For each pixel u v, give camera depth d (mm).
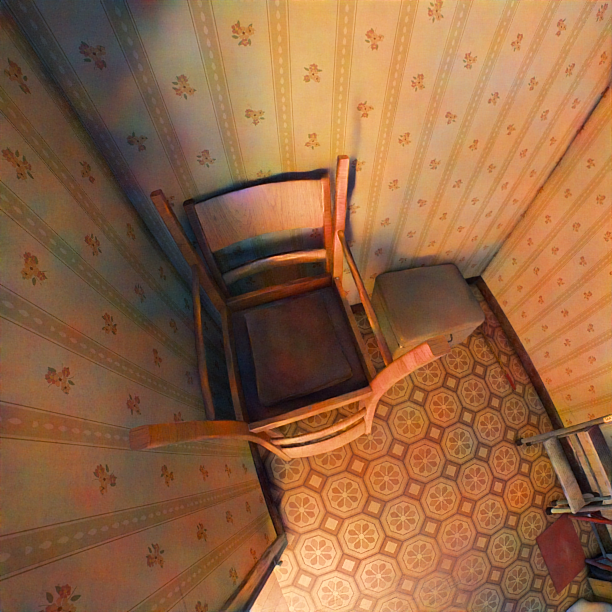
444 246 1160
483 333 1449
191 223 504
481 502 1038
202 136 403
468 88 503
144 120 317
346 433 881
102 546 183
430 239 1075
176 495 373
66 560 138
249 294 702
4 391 136
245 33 277
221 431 382
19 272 167
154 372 443
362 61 391
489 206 996
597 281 874
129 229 420
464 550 926
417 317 991
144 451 334
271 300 758
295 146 522
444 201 889
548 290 1134
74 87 215
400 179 734
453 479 1076
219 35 263
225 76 325
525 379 1379
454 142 658
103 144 307
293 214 635
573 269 969
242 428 499
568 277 1005
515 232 1218
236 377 604
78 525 167
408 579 843
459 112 566
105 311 320
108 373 301
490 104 559
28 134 168
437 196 854
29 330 174
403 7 309
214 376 810
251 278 864
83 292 272
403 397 1223
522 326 1369
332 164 608
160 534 286
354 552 873
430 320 997
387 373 475
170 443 230
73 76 204
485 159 751
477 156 731
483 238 1212
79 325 256
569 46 417
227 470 651
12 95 141
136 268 440
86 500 190
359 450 1080
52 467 164
